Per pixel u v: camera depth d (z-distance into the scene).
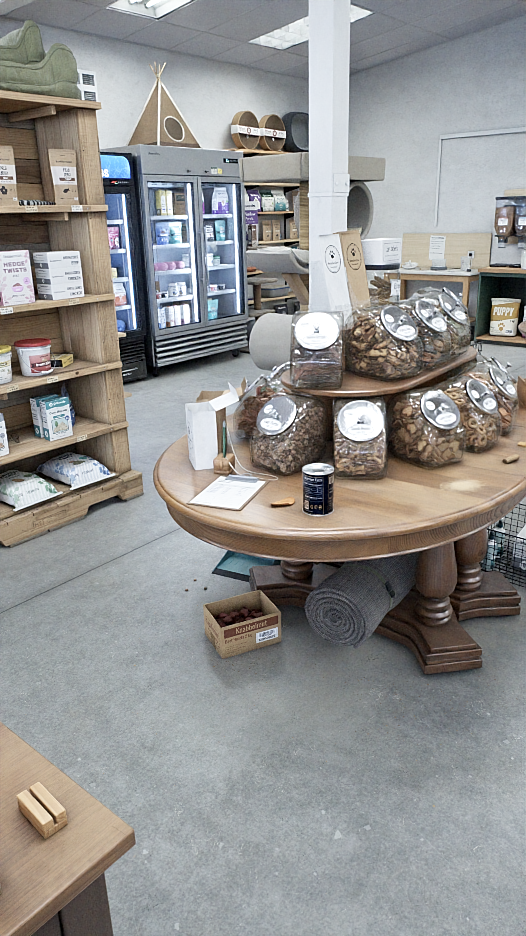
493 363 7.098
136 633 2.666
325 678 2.380
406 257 9.033
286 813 1.850
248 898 1.623
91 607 2.852
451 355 2.441
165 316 6.927
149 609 2.826
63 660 2.515
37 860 0.922
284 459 2.096
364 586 2.345
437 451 2.109
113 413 3.800
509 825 1.796
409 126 8.538
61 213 3.323
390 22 7.121
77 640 2.631
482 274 7.884
